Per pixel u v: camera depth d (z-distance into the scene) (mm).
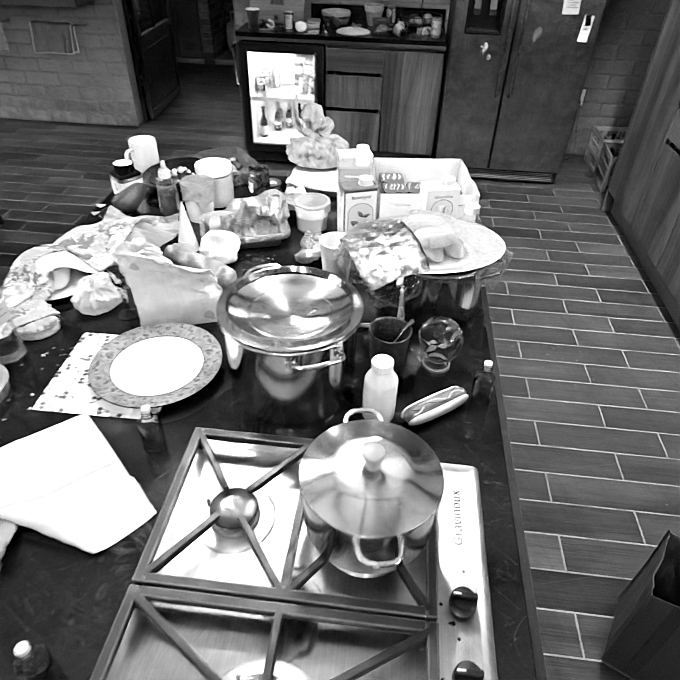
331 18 3978
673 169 2964
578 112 4458
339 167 1575
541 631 1696
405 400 1143
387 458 808
